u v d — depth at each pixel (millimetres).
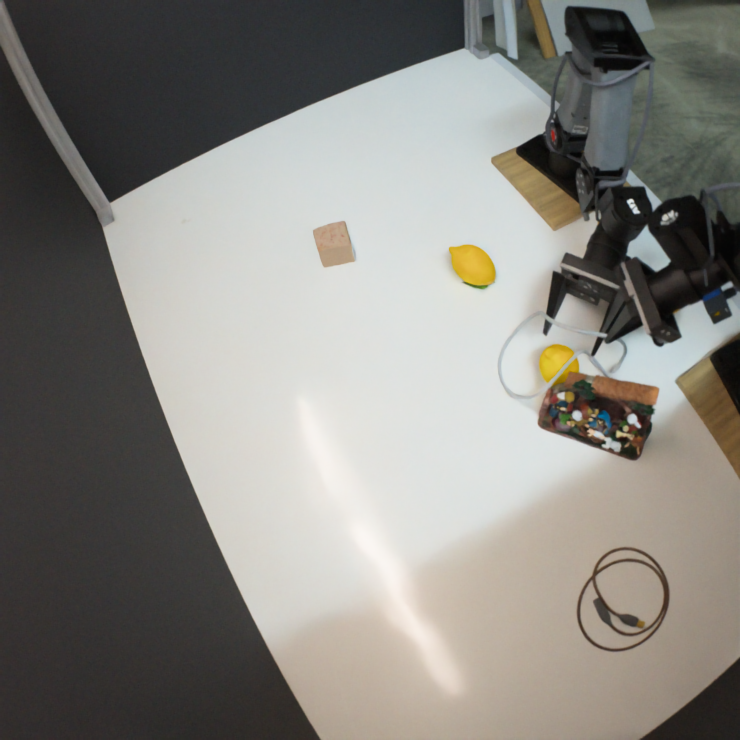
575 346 932
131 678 363
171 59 992
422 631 765
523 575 785
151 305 1053
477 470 861
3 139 648
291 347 983
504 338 951
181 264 1087
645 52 668
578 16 690
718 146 2261
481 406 904
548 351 842
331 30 1109
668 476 819
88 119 999
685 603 727
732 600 711
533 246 1024
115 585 441
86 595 381
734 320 919
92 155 1070
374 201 1104
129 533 539
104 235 1144
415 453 882
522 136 1148
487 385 918
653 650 703
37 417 461
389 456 885
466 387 921
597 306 959
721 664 663
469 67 1266
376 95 1245
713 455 822
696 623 708
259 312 1020
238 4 961
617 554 779
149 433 804
